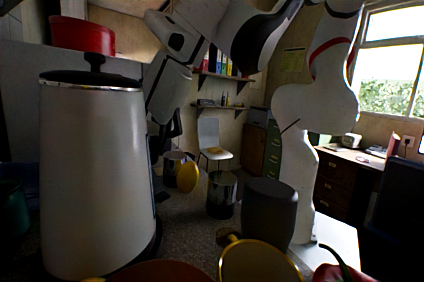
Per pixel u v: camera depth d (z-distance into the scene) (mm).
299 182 520
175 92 346
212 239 330
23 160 433
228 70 2424
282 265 176
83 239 195
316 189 1891
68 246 194
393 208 1118
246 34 324
